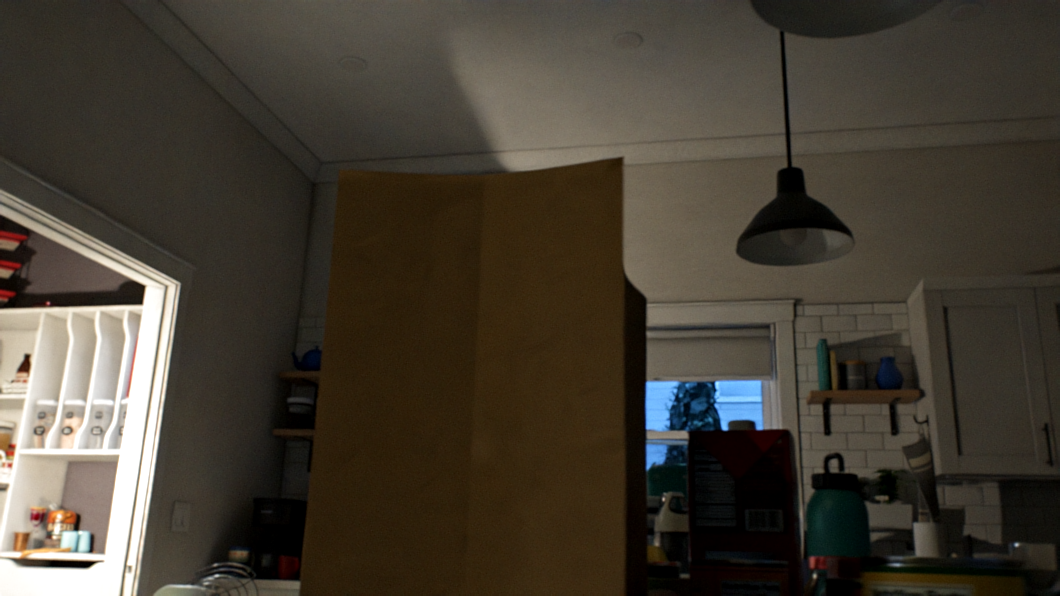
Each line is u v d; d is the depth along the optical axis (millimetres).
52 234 3051
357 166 4834
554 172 601
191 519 3692
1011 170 4189
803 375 4109
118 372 4675
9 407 4820
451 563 546
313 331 4663
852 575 891
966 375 3673
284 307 4546
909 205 4238
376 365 580
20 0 2851
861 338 4104
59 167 3001
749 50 3692
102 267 5042
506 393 569
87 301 4999
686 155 4508
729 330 4252
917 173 4273
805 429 4041
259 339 4287
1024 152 4200
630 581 718
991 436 3591
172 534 3561
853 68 3802
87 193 3132
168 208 3598
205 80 3885
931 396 3695
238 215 4130
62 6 3037
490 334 584
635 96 4083
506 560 539
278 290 4489
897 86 3933
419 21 3560
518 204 604
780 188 2074
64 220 2991
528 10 3468
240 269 4133
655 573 851
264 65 3915
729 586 678
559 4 3425
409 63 3865
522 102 4166
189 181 3749
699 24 3525
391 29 3620
